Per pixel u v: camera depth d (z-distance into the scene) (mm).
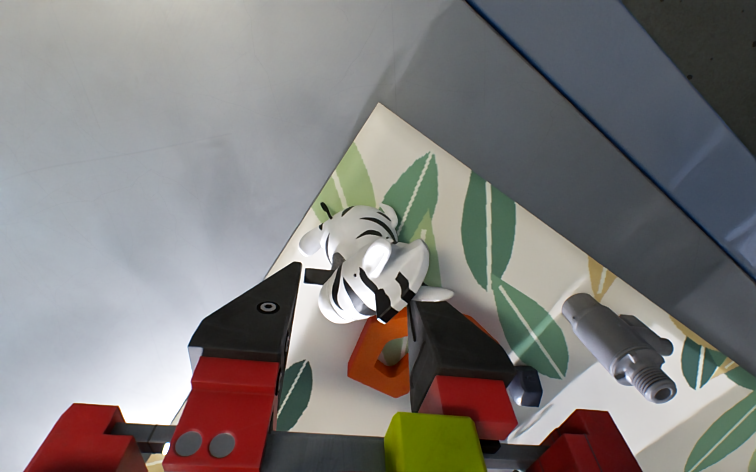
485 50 155
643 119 171
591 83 163
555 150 175
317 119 163
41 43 146
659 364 165
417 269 122
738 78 1070
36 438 239
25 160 165
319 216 182
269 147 167
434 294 131
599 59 159
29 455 245
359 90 159
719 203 192
